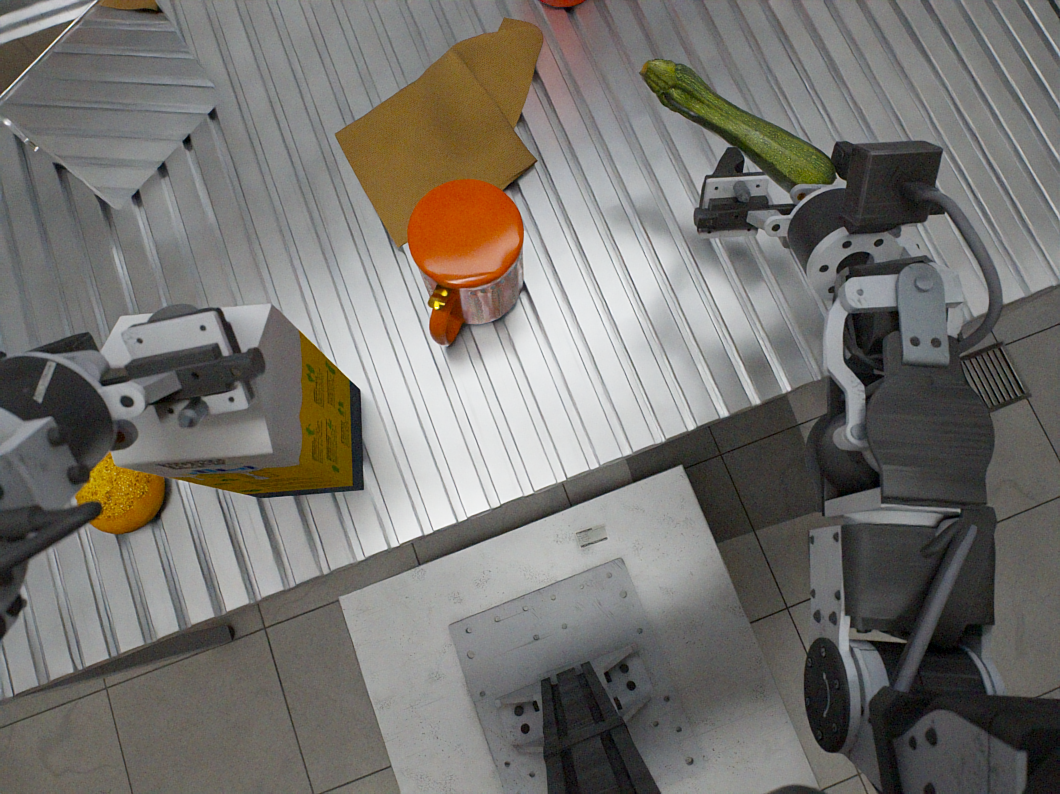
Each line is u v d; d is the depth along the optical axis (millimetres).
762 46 702
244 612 1308
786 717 822
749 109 701
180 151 684
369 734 1263
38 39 520
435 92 673
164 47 604
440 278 545
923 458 362
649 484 880
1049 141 679
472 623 838
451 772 813
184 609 606
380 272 656
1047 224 661
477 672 826
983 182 670
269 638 1298
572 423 637
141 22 572
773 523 1334
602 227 676
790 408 1379
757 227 523
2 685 585
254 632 1302
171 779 1249
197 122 687
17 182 678
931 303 381
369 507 611
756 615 1300
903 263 429
